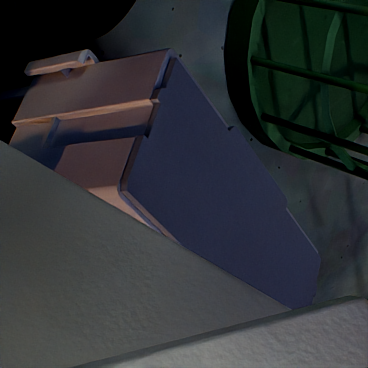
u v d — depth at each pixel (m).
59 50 0.186
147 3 0.198
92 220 0.063
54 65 0.150
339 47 0.249
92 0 0.154
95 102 0.143
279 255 0.181
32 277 0.057
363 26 0.253
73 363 0.051
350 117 0.267
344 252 0.313
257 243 0.170
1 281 0.056
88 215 0.064
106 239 0.062
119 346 0.053
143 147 0.131
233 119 0.238
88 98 0.145
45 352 0.051
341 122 0.265
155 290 0.058
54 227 0.062
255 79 0.221
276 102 0.237
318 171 0.279
